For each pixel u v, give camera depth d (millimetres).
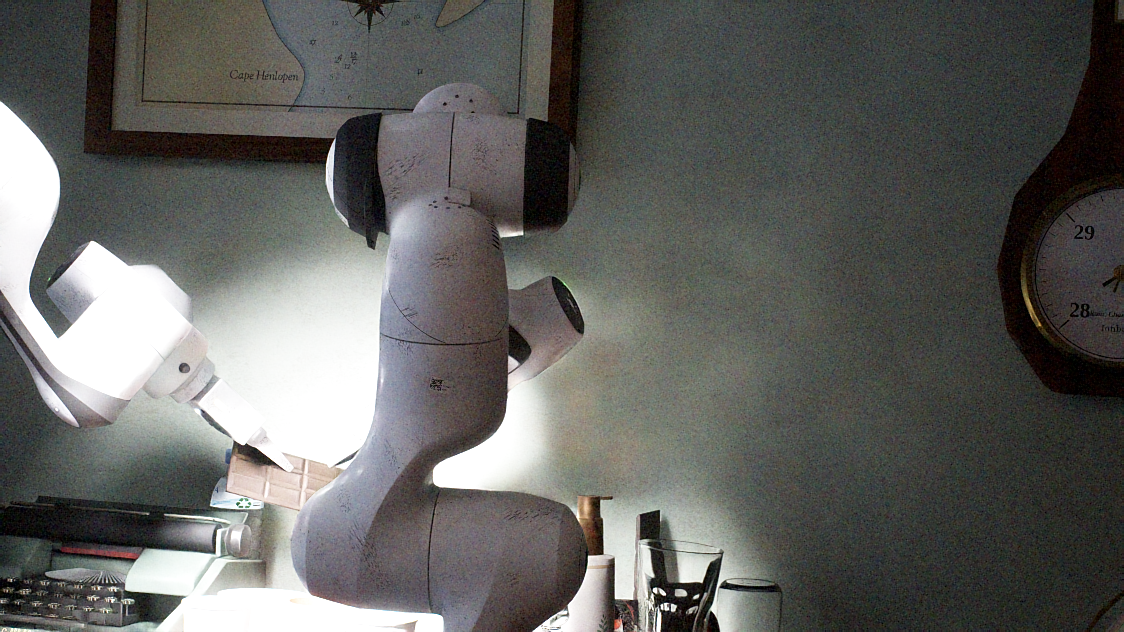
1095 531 2426
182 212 2705
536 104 2572
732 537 2530
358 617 2257
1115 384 2387
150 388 2387
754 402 2523
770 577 2519
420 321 1805
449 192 1856
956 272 2465
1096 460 2426
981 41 2457
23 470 2761
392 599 1865
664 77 2550
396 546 1846
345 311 2651
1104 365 2373
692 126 2541
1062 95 2435
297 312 2666
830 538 2501
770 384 2519
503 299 1835
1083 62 2429
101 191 2733
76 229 2742
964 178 2462
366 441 1868
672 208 2548
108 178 2730
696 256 2540
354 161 1866
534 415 2590
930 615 2473
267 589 2451
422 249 1802
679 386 2546
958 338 2464
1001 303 2452
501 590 1841
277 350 2673
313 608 2258
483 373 1824
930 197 2472
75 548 2514
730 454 2531
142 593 2475
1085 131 2394
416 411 1821
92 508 2525
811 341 2506
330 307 2656
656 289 2553
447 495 1875
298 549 1872
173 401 2708
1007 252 2416
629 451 2561
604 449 2569
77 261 2317
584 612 2233
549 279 2317
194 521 2567
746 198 2525
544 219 1883
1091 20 2427
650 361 2555
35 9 2755
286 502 2449
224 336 2691
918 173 2475
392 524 1845
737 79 2528
